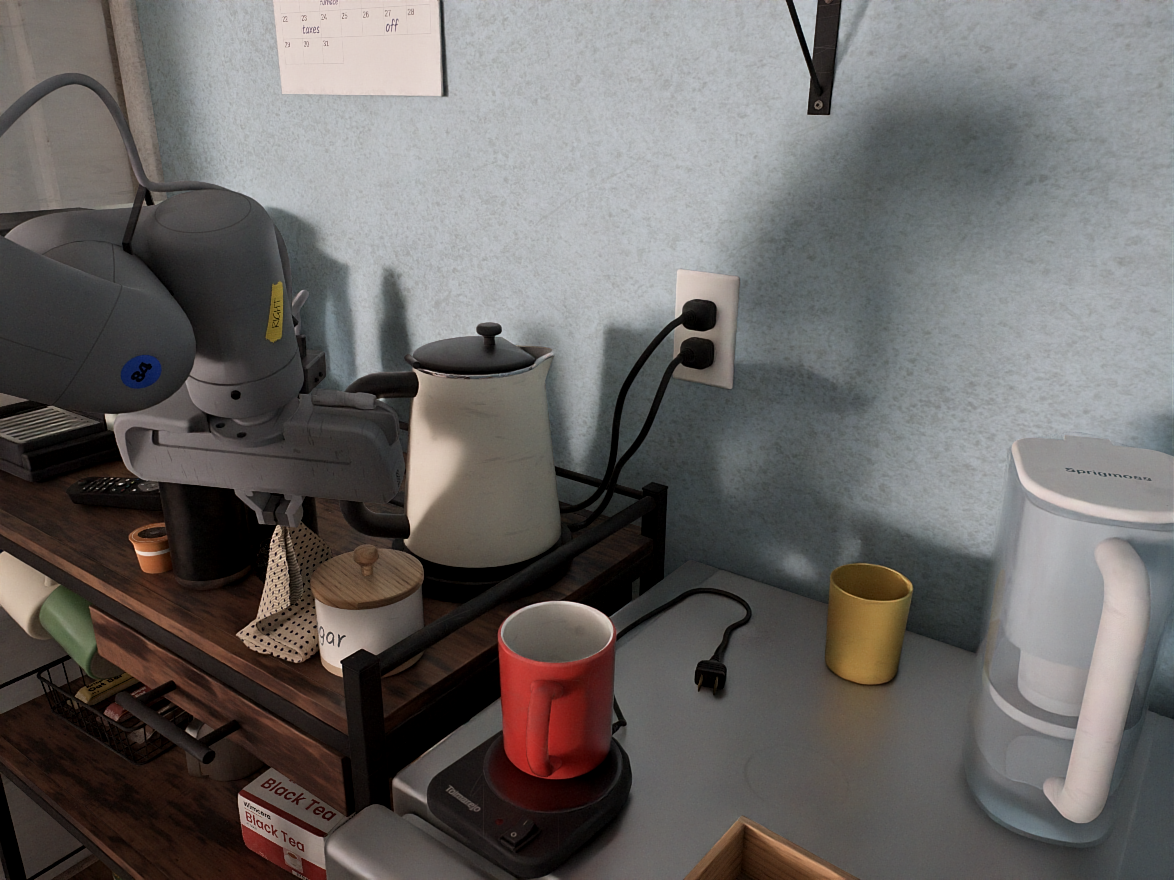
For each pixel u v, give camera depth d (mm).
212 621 821
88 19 1372
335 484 673
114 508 1044
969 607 850
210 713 822
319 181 1223
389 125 1118
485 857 617
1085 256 715
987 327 772
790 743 701
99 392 483
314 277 1286
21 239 519
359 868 597
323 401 637
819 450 895
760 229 868
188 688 835
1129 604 485
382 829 622
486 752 660
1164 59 654
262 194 1303
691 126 881
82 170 1408
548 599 860
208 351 576
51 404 479
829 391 872
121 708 1289
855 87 781
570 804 611
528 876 571
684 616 871
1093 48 676
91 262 498
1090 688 507
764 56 820
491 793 621
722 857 547
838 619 764
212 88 1303
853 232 816
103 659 1007
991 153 734
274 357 598
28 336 443
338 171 1196
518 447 833
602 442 1057
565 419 1081
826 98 795
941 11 728
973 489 817
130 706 815
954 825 625
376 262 1201
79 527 998
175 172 1415
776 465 929
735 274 896
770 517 950
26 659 1505
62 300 447
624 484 1055
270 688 750
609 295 993
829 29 778
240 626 814
